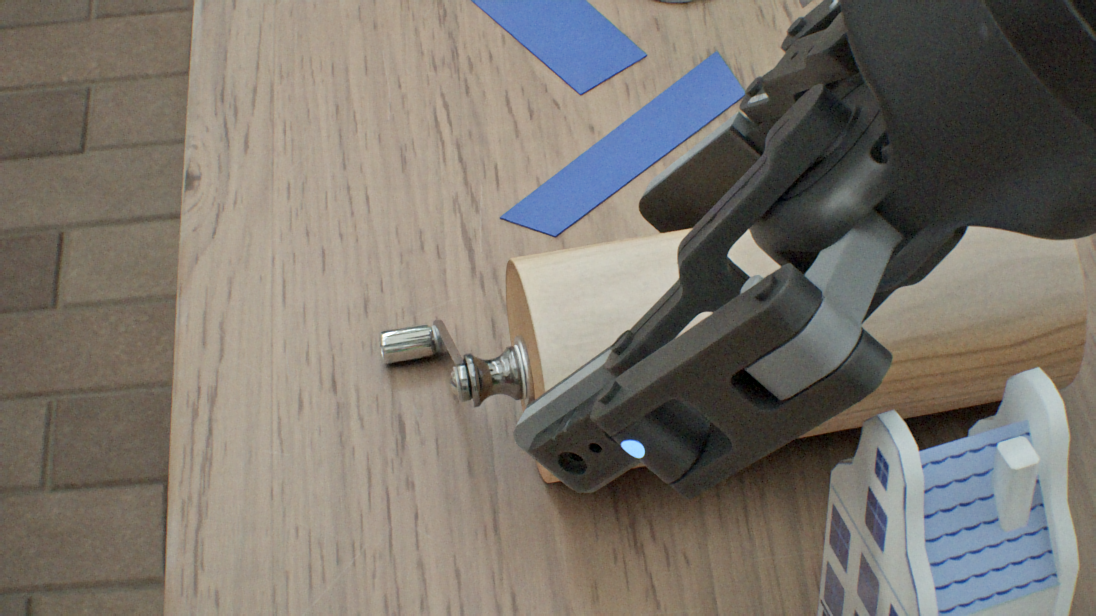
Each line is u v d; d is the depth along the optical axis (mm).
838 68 437
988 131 375
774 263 483
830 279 387
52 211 1975
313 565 490
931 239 396
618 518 497
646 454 418
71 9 2204
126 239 1944
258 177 587
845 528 432
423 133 598
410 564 489
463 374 490
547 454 457
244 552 493
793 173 417
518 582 484
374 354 537
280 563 490
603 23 631
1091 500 496
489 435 517
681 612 477
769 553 488
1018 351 489
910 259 398
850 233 395
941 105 378
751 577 483
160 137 2047
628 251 487
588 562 488
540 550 491
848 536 431
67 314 1876
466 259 561
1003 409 419
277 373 533
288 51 627
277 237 569
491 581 485
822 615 459
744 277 433
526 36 627
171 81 2108
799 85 458
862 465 414
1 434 1775
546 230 567
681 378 399
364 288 554
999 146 376
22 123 2071
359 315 547
